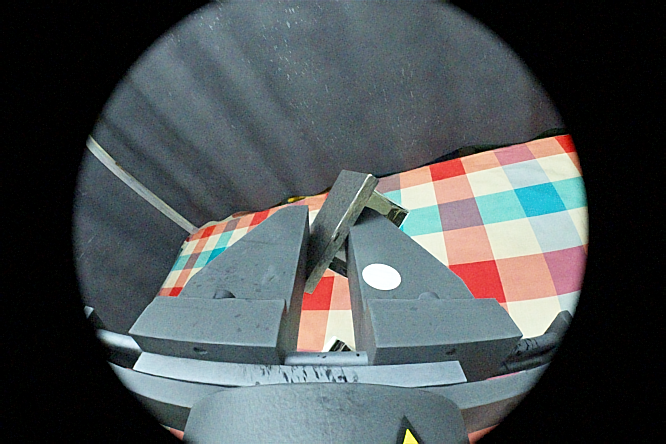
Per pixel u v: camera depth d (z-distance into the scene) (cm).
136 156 63.7
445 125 44.6
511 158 40.4
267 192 67.6
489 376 5.3
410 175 50.8
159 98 45.9
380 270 7.3
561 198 31.0
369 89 39.8
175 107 47.7
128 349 5.1
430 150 48.6
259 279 6.9
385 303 5.3
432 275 7.2
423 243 38.8
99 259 58.7
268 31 34.3
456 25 30.5
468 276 31.9
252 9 31.5
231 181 64.1
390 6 29.4
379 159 53.0
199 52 38.2
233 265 7.5
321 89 42.1
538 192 33.8
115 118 51.5
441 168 47.7
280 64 38.6
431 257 8.0
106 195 64.3
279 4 31.3
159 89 44.3
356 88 40.8
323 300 41.1
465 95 39.7
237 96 44.6
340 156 52.7
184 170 66.6
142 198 74.2
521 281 27.8
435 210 41.8
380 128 45.7
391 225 10.1
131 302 66.1
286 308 5.5
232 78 41.6
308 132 49.5
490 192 38.4
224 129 53.1
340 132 48.6
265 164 61.3
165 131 55.5
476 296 29.7
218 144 55.5
